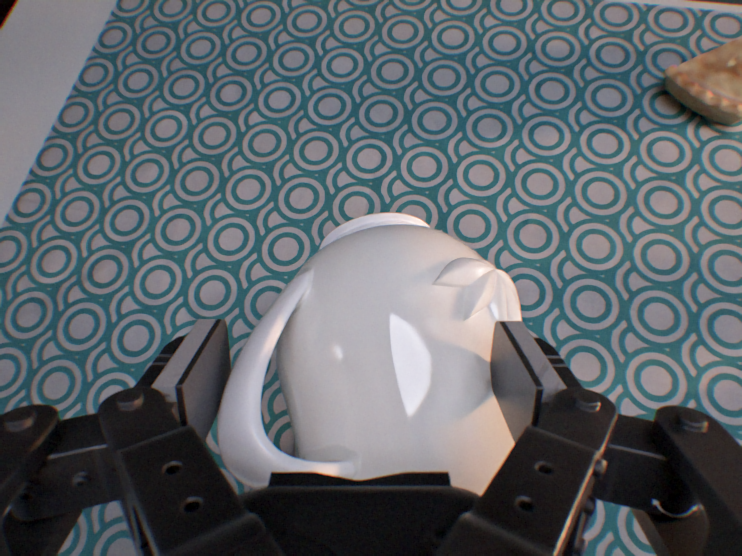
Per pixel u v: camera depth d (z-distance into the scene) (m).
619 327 0.406
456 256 0.165
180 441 0.084
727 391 0.383
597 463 0.082
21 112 0.535
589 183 0.453
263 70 0.527
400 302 0.150
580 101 0.484
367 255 0.161
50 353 0.437
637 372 0.393
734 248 0.422
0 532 0.080
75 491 0.098
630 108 0.477
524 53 0.509
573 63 0.500
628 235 0.433
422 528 0.075
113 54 0.552
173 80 0.532
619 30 0.510
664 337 0.401
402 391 0.142
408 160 0.476
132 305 0.446
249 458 0.123
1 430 0.093
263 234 0.461
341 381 0.148
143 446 0.082
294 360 0.162
